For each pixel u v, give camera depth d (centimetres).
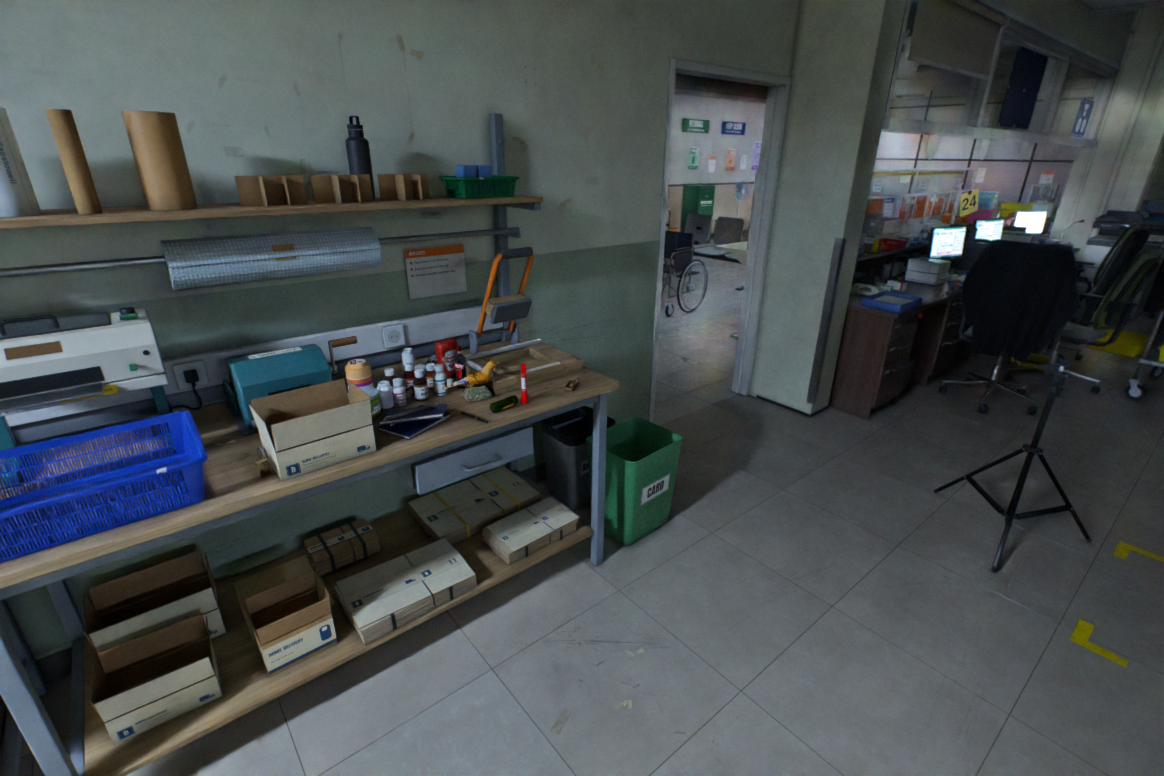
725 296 714.1
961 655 201.0
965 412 394.2
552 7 228.8
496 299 210.9
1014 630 211.9
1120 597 228.6
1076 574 241.0
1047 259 340.5
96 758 146.0
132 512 126.6
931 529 269.2
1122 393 429.6
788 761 165.0
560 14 232.0
